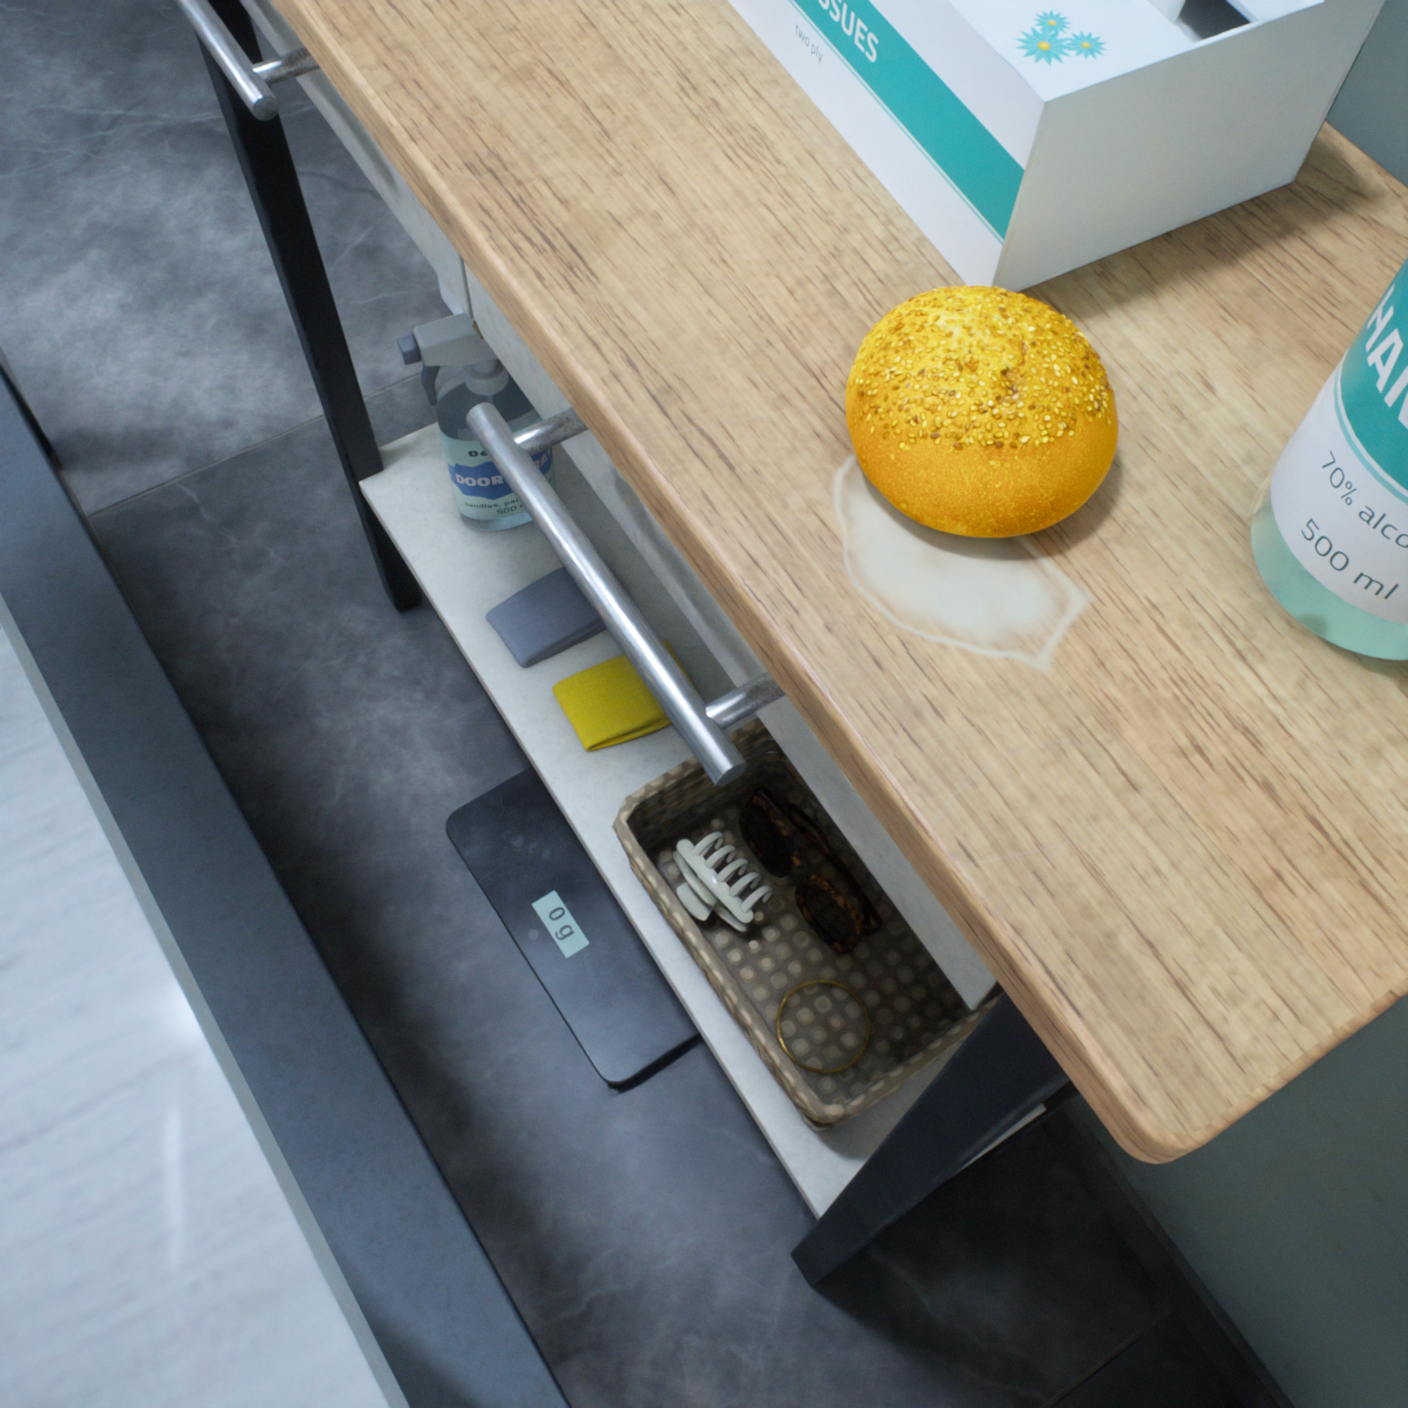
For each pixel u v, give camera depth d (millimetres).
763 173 421
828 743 343
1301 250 412
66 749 286
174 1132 244
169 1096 247
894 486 345
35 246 1592
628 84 439
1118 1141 301
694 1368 1046
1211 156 392
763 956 976
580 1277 1074
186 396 1491
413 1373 832
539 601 1103
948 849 314
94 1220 236
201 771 1021
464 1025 1168
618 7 457
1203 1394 1049
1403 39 420
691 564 370
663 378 379
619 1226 1094
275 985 944
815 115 434
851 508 360
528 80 438
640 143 425
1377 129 442
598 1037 1142
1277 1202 858
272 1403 224
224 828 999
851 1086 934
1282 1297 916
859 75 406
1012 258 384
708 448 368
